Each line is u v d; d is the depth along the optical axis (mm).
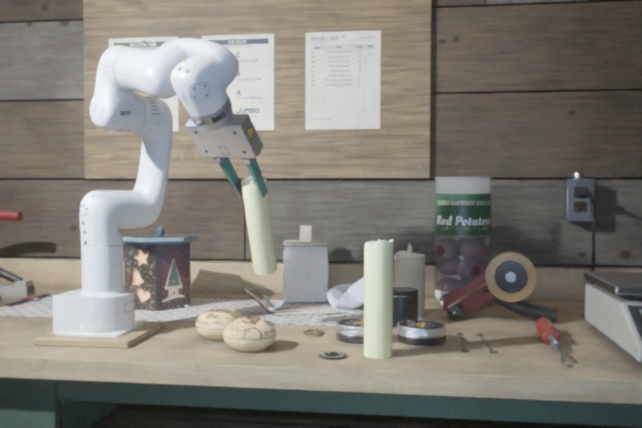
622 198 1729
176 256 1578
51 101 1935
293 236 1850
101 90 1198
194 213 1886
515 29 1753
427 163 1776
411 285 1470
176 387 1108
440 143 1789
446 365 1054
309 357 1104
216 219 1878
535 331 1328
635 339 1044
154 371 1070
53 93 1931
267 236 1288
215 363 1062
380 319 1093
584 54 1731
